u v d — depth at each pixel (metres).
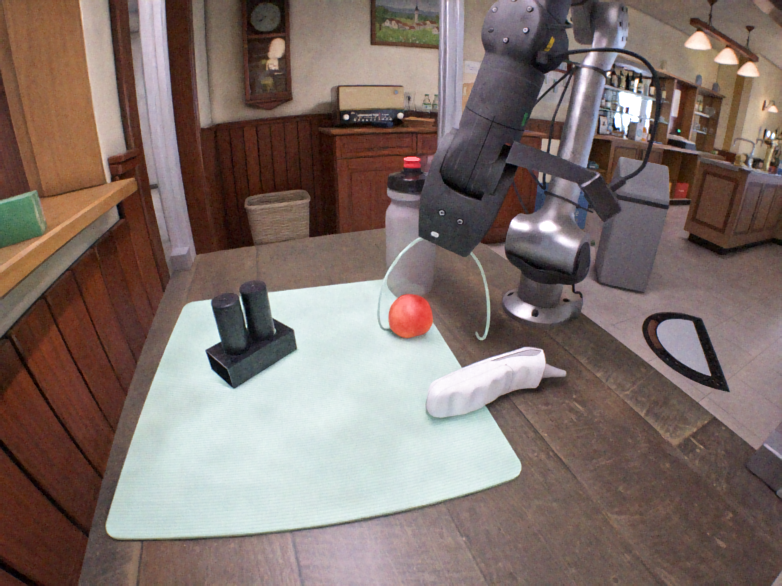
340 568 0.217
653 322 1.820
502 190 0.348
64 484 0.321
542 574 0.204
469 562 0.219
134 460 0.278
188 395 0.363
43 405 0.324
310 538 0.238
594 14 0.381
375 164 2.242
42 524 0.262
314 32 2.159
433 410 0.332
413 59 2.459
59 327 0.395
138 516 0.229
